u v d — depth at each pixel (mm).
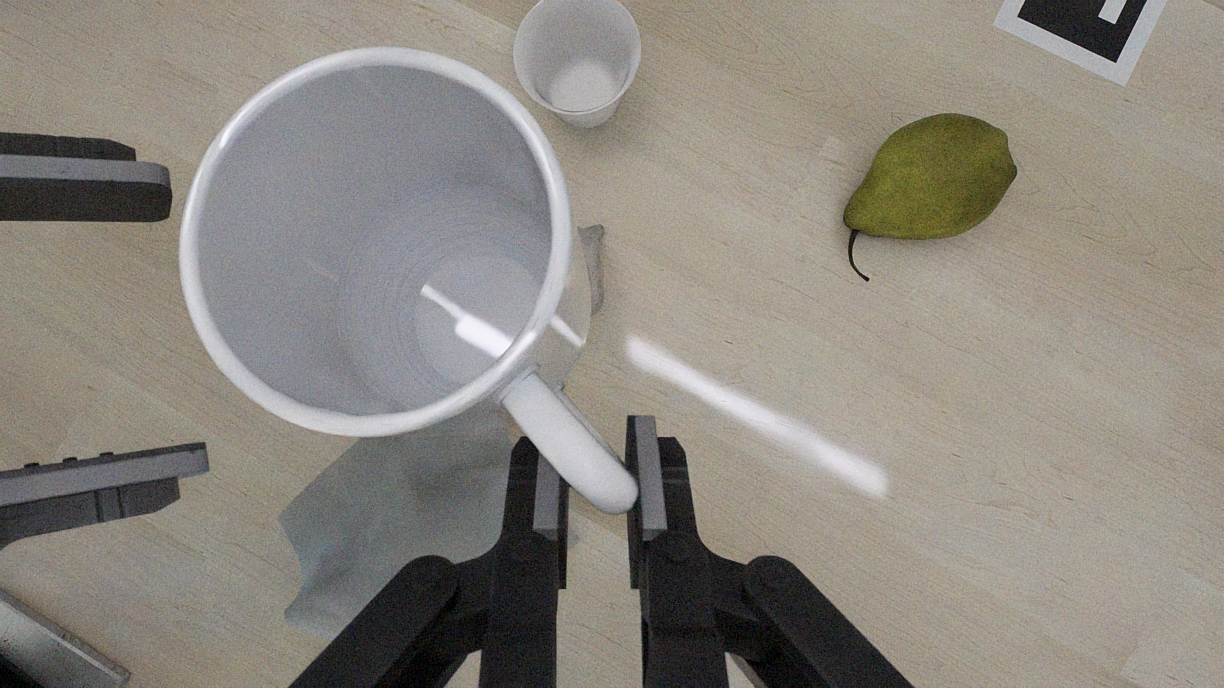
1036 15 414
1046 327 407
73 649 428
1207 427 399
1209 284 402
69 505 140
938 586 406
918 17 419
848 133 419
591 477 133
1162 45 409
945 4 418
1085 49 411
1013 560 404
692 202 423
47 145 150
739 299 419
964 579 405
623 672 416
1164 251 404
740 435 416
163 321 442
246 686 430
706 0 427
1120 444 402
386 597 127
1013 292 409
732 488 416
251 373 139
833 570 410
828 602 128
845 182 418
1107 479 402
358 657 118
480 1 437
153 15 451
